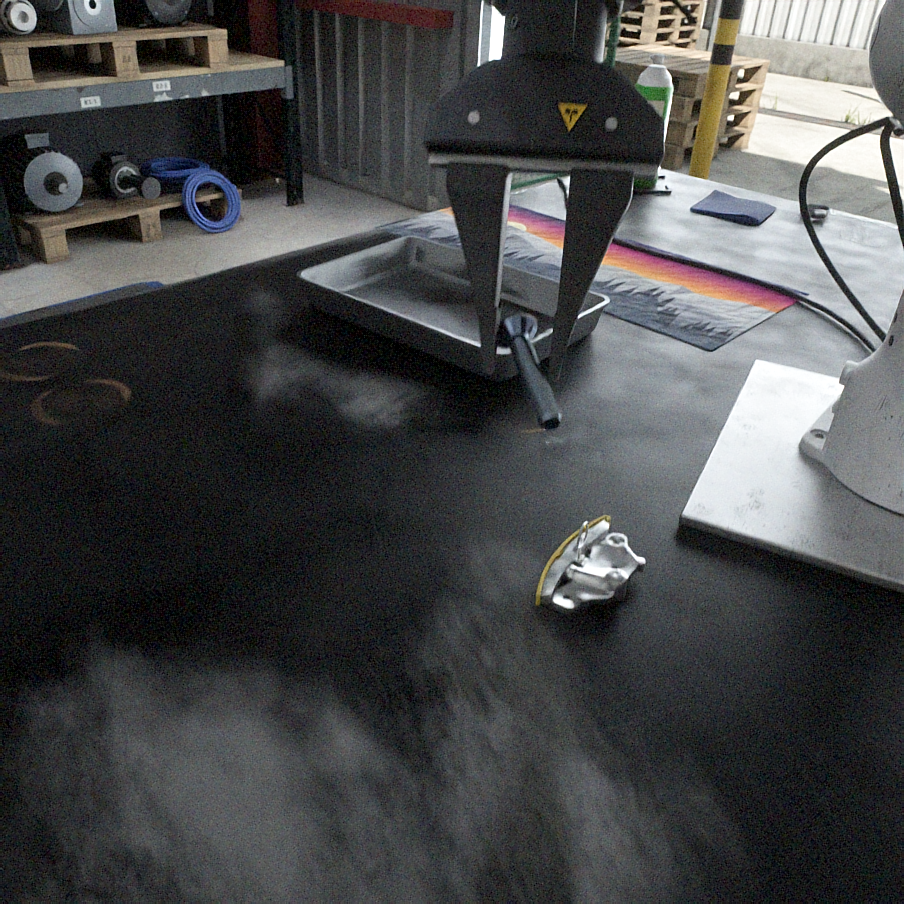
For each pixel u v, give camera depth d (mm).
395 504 679
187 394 815
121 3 3622
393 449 748
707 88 4681
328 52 4422
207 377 846
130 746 475
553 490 705
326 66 4470
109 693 505
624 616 580
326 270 1018
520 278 1027
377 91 4280
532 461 741
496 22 3684
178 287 1039
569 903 410
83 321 944
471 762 475
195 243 3819
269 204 4362
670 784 469
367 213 4304
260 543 630
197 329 939
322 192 4586
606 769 475
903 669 550
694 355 937
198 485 689
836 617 589
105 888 406
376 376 863
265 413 791
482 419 799
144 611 565
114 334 920
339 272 1035
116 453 724
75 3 3287
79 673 517
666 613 585
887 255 1258
